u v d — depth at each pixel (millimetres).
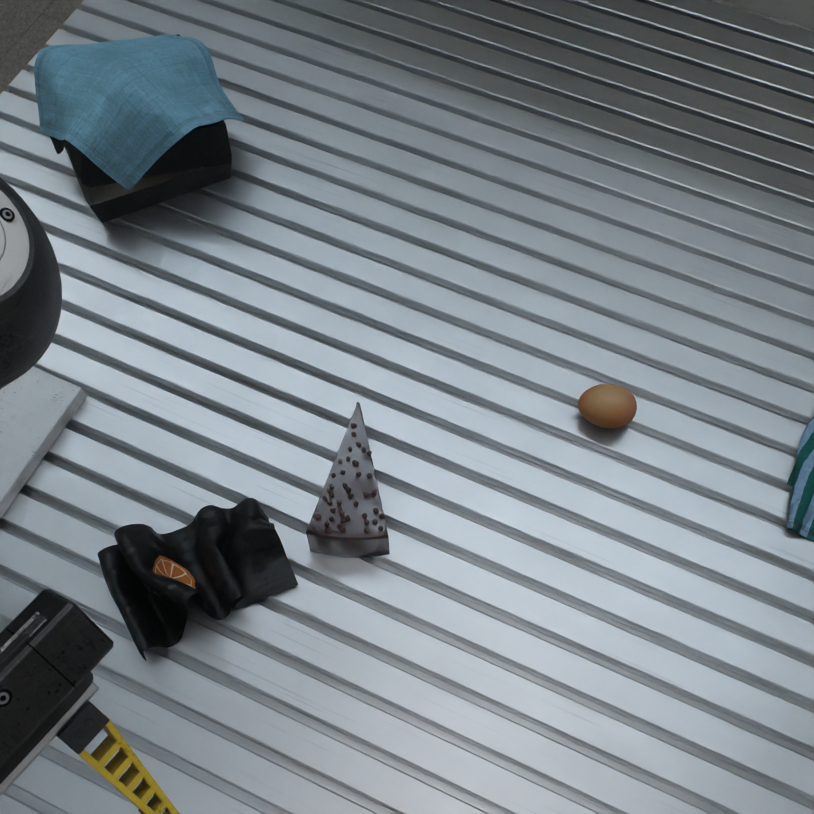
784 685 894
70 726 441
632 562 947
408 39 1264
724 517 968
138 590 923
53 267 403
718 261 1119
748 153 1180
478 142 1187
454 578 940
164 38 1133
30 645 371
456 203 1144
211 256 1111
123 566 913
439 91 1223
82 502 975
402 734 875
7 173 1164
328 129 1195
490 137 1189
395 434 1009
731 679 897
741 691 892
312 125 1198
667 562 947
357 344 1057
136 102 1033
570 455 998
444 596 932
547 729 888
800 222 1132
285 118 1203
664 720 880
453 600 930
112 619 923
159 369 1043
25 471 974
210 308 1078
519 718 893
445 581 938
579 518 973
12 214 379
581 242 1130
